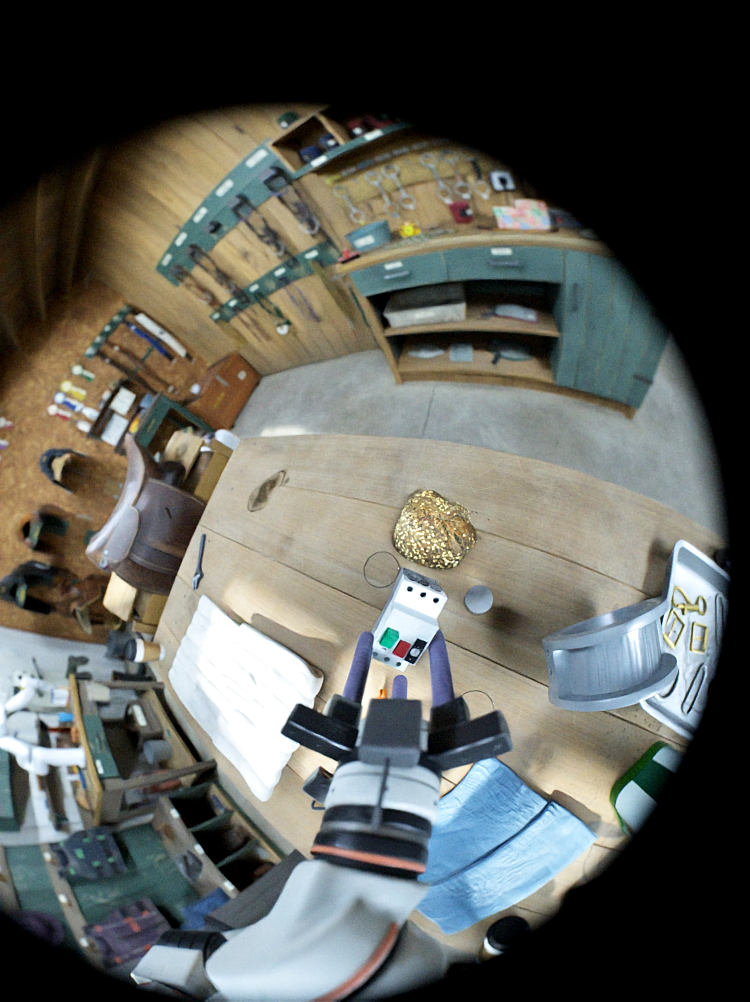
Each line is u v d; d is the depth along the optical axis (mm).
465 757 85
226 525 607
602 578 141
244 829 974
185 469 808
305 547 440
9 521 1555
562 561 184
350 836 67
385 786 80
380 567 346
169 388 2299
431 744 103
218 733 409
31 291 651
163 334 1925
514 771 146
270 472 562
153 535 736
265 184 387
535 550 212
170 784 1202
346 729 131
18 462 1474
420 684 263
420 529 284
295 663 355
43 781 715
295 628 405
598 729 92
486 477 272
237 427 2409
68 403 1621
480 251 296
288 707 337
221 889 518
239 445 691
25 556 1758
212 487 881
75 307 1200
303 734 129
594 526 157
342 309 1215
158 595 853
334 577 388
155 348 1996
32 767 638
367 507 385
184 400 2494
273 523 507
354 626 345
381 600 331
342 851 61
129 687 1677
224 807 1099
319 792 151
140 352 1911
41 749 717
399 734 96
